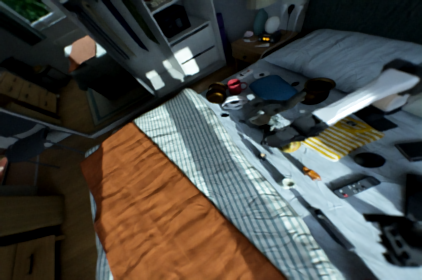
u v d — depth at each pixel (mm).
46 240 1216
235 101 829
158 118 929
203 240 515
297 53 805
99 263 575
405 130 570
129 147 859
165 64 2150
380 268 419
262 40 1171
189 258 499
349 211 499
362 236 461
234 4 1396
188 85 1997
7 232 1109
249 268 443
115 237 607
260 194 543
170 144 799
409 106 556
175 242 537
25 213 1261
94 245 1238
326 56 722
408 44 644
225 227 515
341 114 358
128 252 564
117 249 580
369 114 592
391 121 589
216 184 607
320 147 590
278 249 452
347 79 661
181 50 1617
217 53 1863
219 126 710
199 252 500
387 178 514
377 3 690
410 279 395
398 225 269
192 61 1791
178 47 1575
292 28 1150
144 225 600
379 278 410
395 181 504
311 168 596
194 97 922
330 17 864
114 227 627
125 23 1319
